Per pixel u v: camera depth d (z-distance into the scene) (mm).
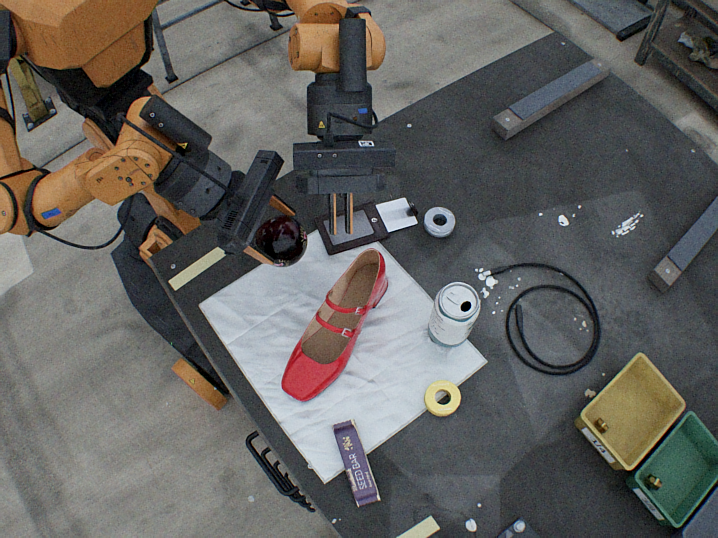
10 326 1868
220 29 2685
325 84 700
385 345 864
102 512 1538
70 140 2333
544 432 787
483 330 874
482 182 1018
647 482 718
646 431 772
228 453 1655
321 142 690
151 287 1760
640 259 932
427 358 852
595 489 735
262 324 884
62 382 1763
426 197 1003
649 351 843
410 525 725
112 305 1915
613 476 743
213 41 2635
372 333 874
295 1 779
